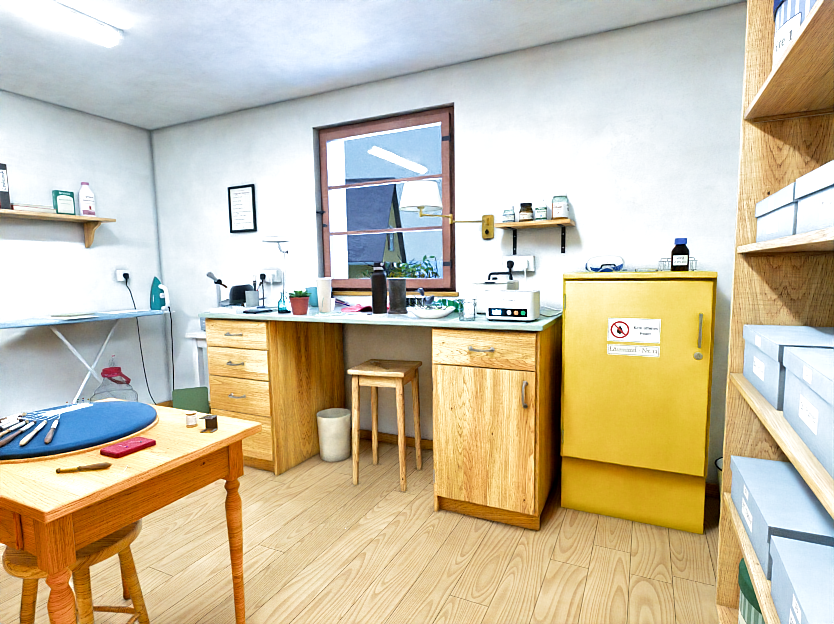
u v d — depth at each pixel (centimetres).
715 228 220.8
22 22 214.4
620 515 212.6
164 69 266.4
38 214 292.4
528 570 177.4
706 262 223.8
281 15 212.3
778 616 90.5
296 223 325.8
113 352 358.2
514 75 252.9
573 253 249.3
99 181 345.3
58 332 300.4
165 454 113.0
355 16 214.2
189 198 368.2
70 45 236.7
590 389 207.8
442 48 246.8
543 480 209.3
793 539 97.9
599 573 174.9
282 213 330.2
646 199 231.9
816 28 79.3
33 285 310.1
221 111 337.4
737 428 137.3
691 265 210.3
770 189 128.2
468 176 269.6
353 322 225.8
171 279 386.7
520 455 198.7
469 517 215.8
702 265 224.6
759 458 135.7
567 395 212.3
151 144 380.4
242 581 139.8
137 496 109.4
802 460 75.1
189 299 379.9
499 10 211.3
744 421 136.3
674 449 195.7
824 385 71.8
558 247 252.2
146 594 167.7
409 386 300.4
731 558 141.4
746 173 130.2
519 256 257.3
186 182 367.8
